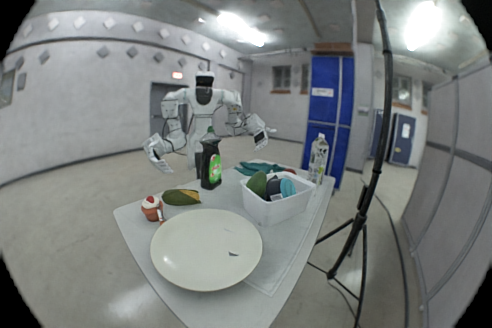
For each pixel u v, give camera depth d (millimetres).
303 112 6541
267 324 175
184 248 328
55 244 563
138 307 528
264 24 3827
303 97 6384
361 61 2630
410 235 992
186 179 2481
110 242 948
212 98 940
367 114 2879
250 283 264
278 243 385
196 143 1050
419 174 1153
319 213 525
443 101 642
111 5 1604
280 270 298
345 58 1603
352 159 3297
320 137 731
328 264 1003
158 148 658
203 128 999
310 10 2716
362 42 2446
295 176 598
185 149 4522
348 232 1361
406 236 1088
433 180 826
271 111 7437
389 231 1249
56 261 432
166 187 2137
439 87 668
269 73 7035
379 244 1102
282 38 4668
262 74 7259
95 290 475
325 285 816
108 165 2698
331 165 2058
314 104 2029
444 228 476
